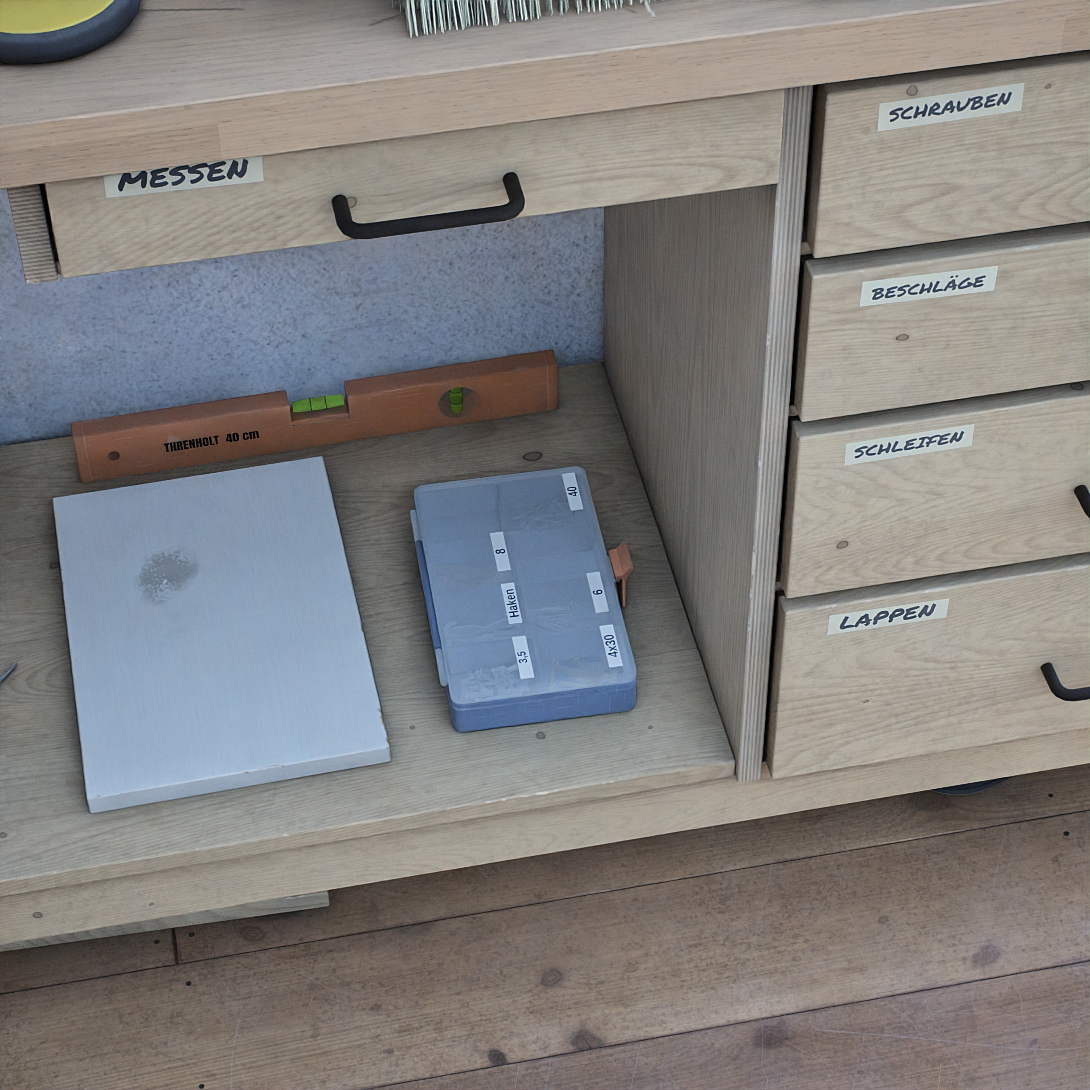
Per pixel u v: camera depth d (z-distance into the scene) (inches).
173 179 53.08
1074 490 65.47
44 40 51.00
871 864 80.01
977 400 63.09
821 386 61.08
